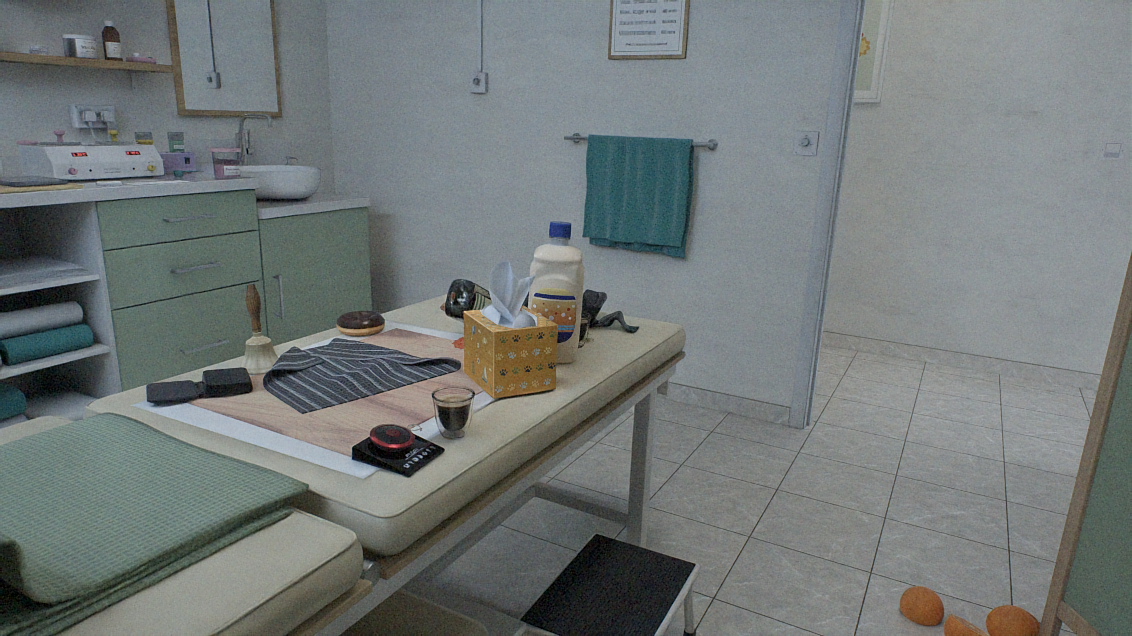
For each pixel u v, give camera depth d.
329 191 3.830
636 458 1.735
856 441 2.807
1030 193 3.416
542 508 2.252
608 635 1.414
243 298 2.864
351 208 3.290
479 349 1.286
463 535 1.074
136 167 2.633
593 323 1.742
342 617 0.869
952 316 3.692
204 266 2.650
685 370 3.105
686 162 2.811
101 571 0.724
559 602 1.506
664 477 2.473
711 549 2.065
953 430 2.940
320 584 0.798
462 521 1.038
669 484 2.427
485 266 3.495
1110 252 3.318
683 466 2.556
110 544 0.768
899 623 1.783
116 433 1.030
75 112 2.668
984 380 3.542
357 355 1.438
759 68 2.690
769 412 2.956
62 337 2.353
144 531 0.795
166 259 2.561
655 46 2.845
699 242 2.949
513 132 3.257
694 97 2.830
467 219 3.485
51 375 2.704
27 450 0.972
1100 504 1.470
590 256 3.206
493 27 3.189
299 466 1.005
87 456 0.960
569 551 2.033
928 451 2.740
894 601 1.865
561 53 3.060
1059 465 2.661
